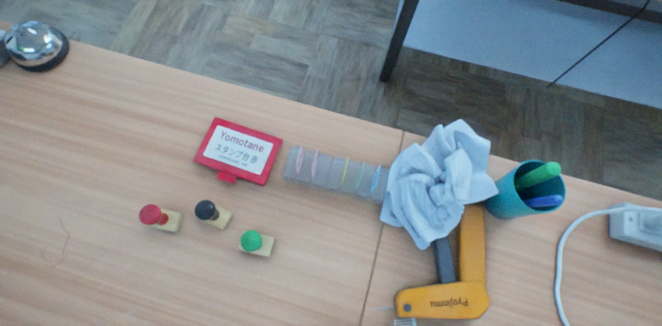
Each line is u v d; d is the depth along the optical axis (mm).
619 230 500
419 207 498
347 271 488
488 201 511
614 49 1447
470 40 1437
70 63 583
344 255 495
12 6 1694
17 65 578
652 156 1547
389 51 1411
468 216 497
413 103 1594
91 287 470
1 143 532
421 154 514
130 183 519
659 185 1502
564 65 1412
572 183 543
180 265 483
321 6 1761
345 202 521
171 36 1669
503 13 1490
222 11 1729
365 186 530
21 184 513
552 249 508
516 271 496
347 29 1719
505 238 511
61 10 1696
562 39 1455
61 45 574
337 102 1583
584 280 495
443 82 1637
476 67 1671
